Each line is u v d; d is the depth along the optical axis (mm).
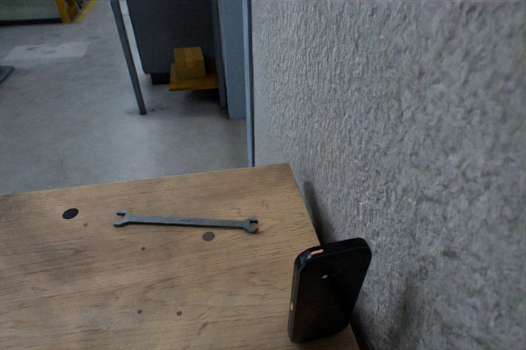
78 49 3301
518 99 146
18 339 303
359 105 303
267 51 714
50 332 308
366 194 309
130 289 342
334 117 368
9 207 429
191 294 338
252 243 387
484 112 165
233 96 2215
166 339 304
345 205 365
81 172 1870
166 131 2193
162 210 427
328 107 383
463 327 198
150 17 2382
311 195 497
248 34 904
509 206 157
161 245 385
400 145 243
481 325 183
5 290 340
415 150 225
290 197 446
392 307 283
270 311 325
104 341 303
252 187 461
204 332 309
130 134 2164
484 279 177
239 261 369
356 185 329
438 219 209
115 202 437
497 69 155
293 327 273
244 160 1963
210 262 367
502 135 156
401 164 245
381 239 289
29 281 348
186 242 388
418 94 215
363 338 356
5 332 308
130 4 2307
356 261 229
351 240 229
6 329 310
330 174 402
